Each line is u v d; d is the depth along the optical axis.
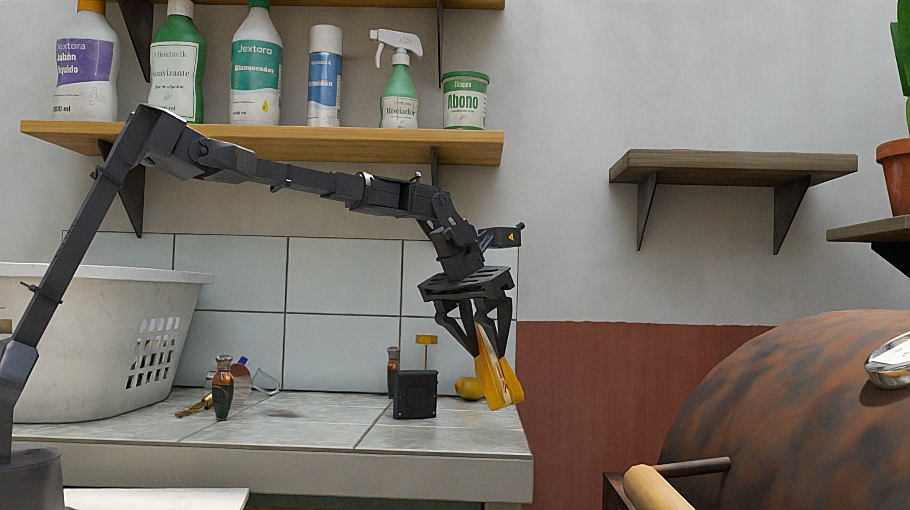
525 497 0.968
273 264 1.522
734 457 0.531
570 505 1.485
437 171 1.486
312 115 1.413
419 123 1.534
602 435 1.490
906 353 0.435
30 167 1.555
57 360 1.067
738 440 0.539
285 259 1.522
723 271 1.499
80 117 1.398
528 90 1.530
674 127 1.517
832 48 1.515
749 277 1.497
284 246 1.524
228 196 1.539
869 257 1.492
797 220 1.500
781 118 1.511
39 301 0.731
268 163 0.854
